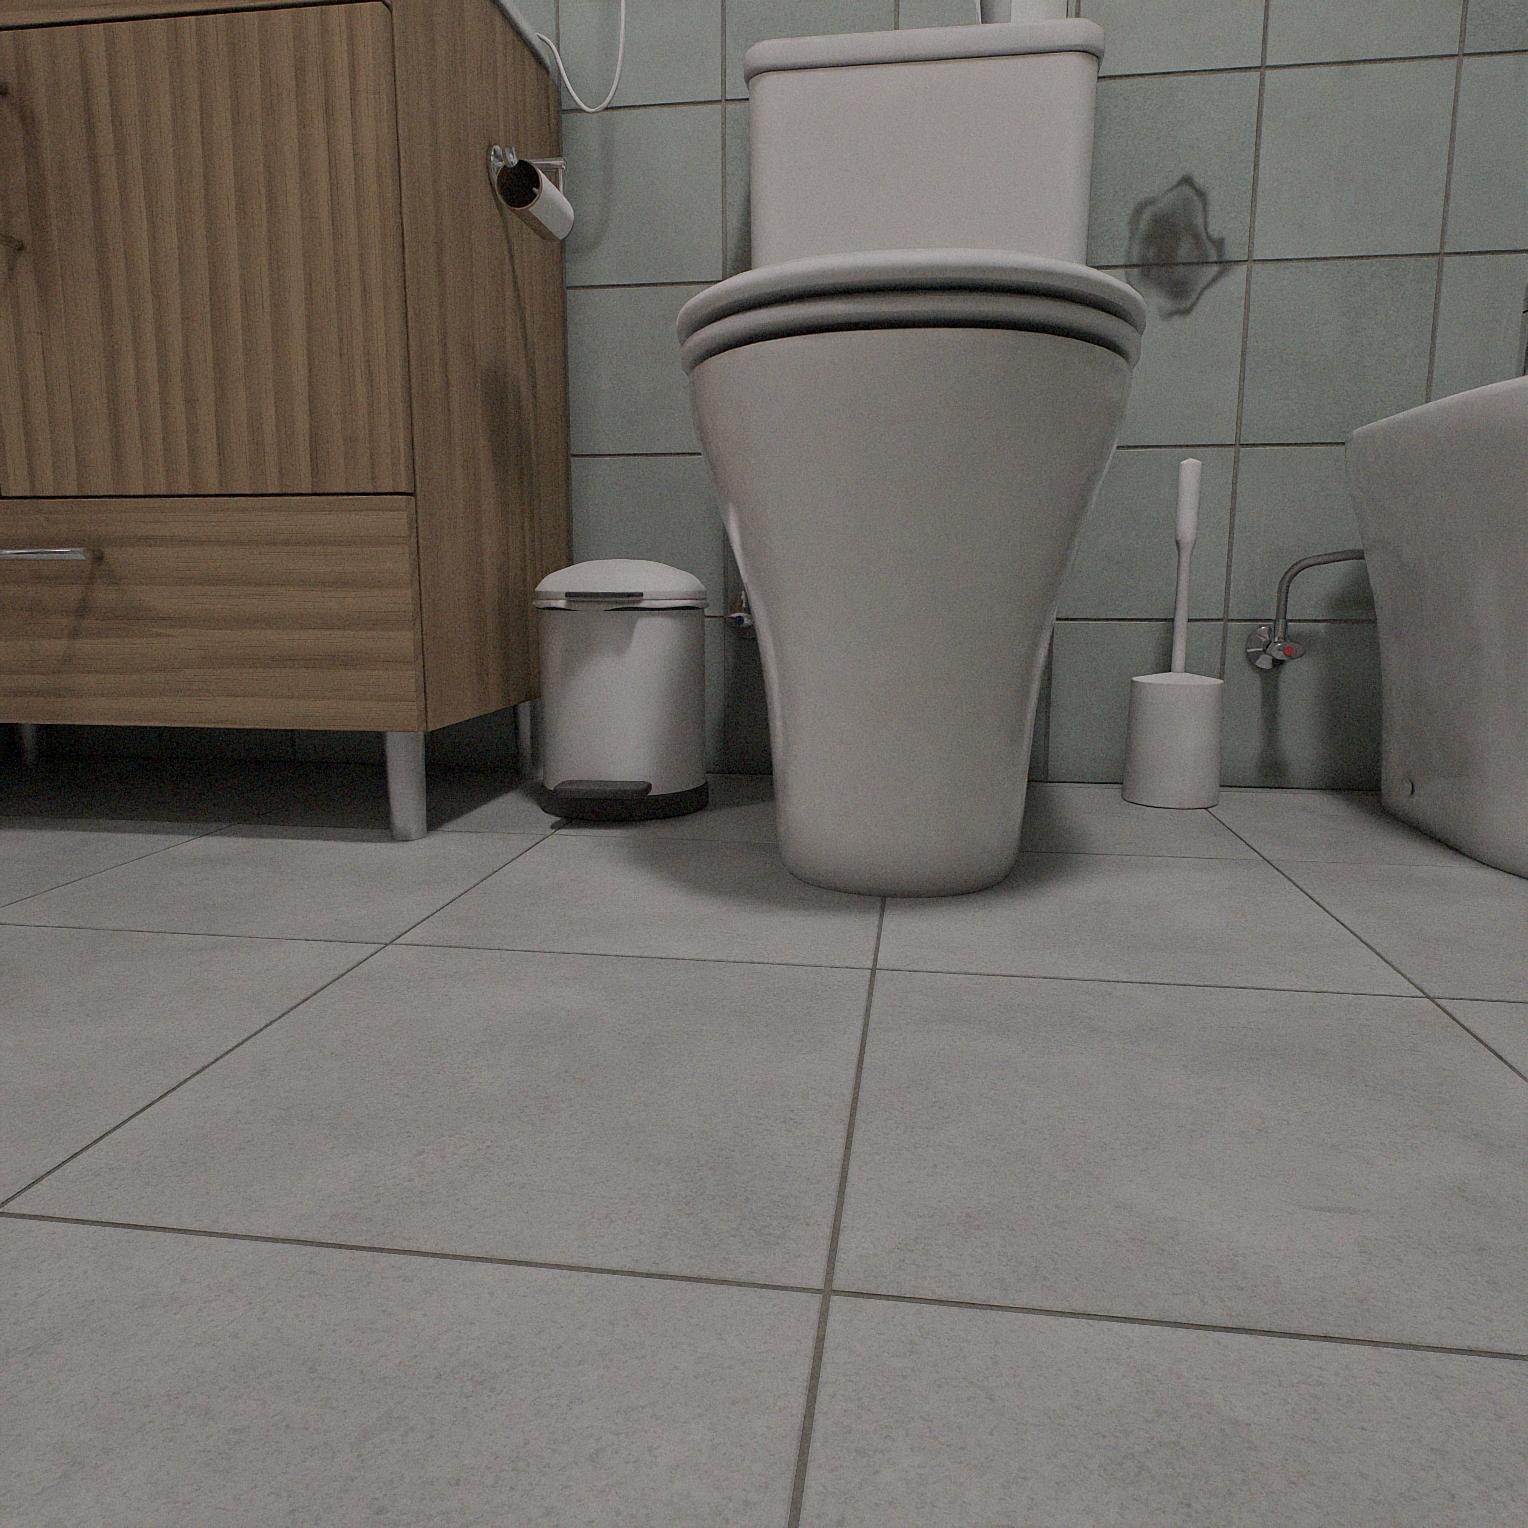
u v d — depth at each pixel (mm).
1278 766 1337
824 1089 554
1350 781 1327
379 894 894
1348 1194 460
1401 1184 468
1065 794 1307
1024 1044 608
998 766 879
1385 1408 342
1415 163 1214
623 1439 329
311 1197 457
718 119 1311
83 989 688
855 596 805
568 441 1401
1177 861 1000
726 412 783
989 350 698
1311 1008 659
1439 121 1204
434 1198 457
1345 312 1247
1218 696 1216
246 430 987
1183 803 1221
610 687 1135
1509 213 1208
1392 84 1205
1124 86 1243
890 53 1115
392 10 929
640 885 920
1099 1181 470
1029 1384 352
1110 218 1267
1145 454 1302
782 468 769
